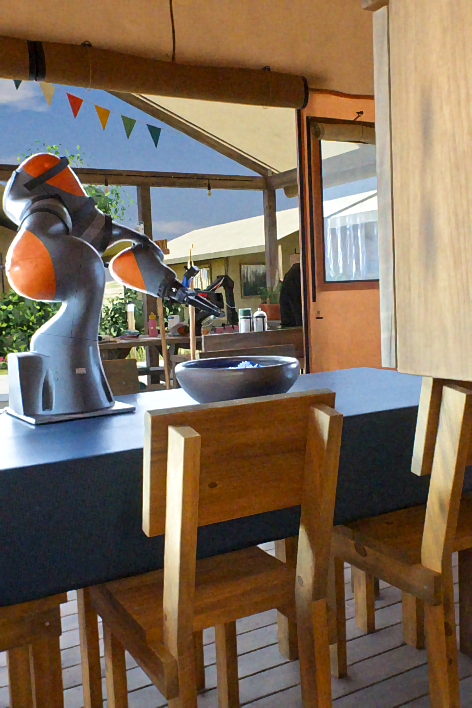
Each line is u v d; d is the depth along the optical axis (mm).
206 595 1417
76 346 1758
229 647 1737
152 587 1468
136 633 1326
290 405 1303
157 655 1252
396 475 1674
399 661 2002
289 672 1970
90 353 1788
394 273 513
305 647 1402
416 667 1973
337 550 1838
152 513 1219
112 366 2185
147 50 3099
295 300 4209
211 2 3240
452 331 466
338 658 1920
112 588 1471
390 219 510
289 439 1322
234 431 1258
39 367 1745
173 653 1247
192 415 1208
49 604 1461
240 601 1383
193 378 1585
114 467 1327
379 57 507
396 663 1992
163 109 6098
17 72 2722
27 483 1248
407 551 1603
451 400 1481
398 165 497
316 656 1372
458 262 457
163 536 1384
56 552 1281
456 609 2305
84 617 1730
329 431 1276
